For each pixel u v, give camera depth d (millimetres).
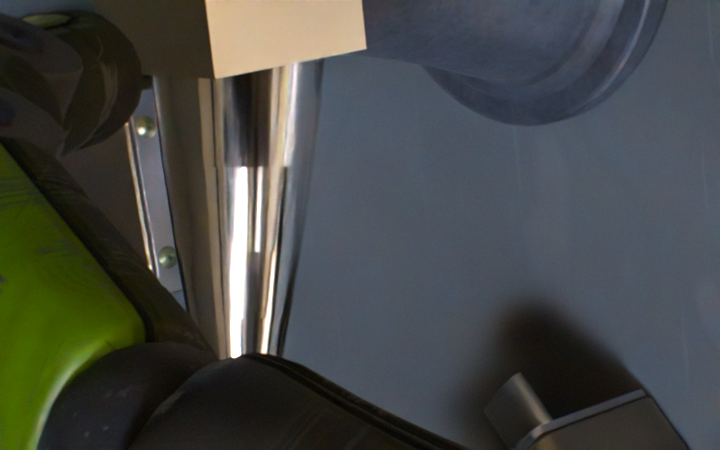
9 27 183
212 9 331
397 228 441
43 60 180
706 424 385
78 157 476
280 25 340
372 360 457
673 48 372
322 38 345
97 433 133
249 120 342
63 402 136
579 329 405
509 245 415
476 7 362
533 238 410
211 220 347
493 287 422
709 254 375
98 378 135
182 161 347
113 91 193
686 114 373
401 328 447
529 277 413
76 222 150
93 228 150
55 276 143
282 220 349
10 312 142
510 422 400
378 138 440
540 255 409
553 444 376
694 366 384
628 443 383
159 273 462
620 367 399
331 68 447
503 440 403
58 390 138
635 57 373
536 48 375
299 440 128
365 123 442
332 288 463
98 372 136
